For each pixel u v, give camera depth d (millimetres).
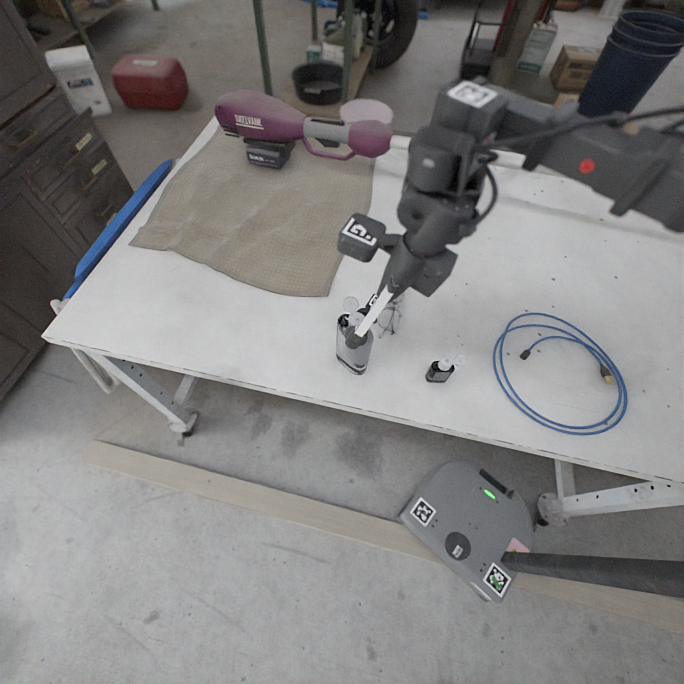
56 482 1284
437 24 3629
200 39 3310
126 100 2572
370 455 1359
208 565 1163
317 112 2291
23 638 1058
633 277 844
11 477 1290
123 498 1262
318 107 2324
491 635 1085
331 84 2485
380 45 2931
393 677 1031
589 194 1006
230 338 731
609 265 863
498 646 1072
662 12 1304
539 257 872
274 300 784
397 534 1189
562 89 2412
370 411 656
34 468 1308
